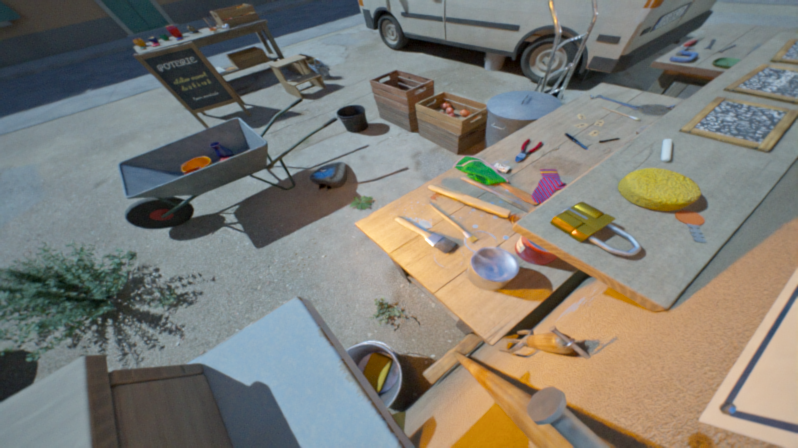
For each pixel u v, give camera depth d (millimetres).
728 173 348
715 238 289
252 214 2068
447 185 948
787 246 207
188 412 156
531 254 664
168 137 3127
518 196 865
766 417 112
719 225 299
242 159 1733
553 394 65
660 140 406
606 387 216
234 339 205
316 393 174
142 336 1496
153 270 1806
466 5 2856
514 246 750
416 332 1343
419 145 2434
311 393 175
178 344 1439
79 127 3644
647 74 2827
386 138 2576
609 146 989
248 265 1743
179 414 151
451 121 2015
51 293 1374
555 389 66
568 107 1198
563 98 2491
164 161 1912
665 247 289
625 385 201
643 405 170
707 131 397
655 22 2091
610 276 275
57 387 128
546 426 119
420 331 1343
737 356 151
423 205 896
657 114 1086
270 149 2685
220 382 185
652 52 2435
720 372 150
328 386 176
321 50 4746
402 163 2284
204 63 2760
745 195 322
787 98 429
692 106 455
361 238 1787
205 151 2025
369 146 2516
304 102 3350
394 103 2428
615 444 159
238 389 181
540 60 2773
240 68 4036
